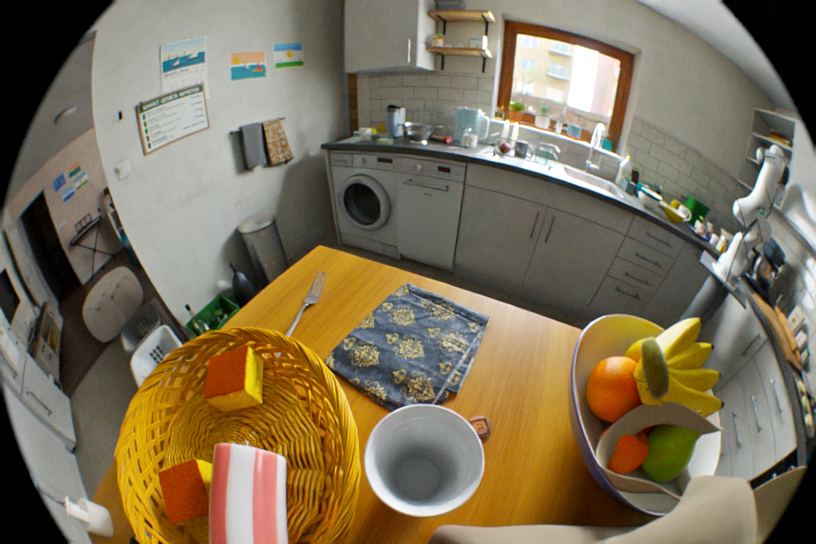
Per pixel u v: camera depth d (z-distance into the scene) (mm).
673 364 163
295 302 396
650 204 983
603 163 1323
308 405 256
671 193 1136
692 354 167
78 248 1477
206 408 244
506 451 239
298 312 380
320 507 182
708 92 475
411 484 214
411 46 1109
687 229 926
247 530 105
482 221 1488
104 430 641
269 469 154
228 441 202
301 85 1374
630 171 1189
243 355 241
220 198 1244
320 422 248
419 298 398
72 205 1117
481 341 346
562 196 1169
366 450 146
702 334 934
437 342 339
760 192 278
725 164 697
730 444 408
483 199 1395
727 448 417
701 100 564
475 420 265
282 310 381
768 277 446
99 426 635
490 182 1311
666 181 1114
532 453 235
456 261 1763
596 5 560
